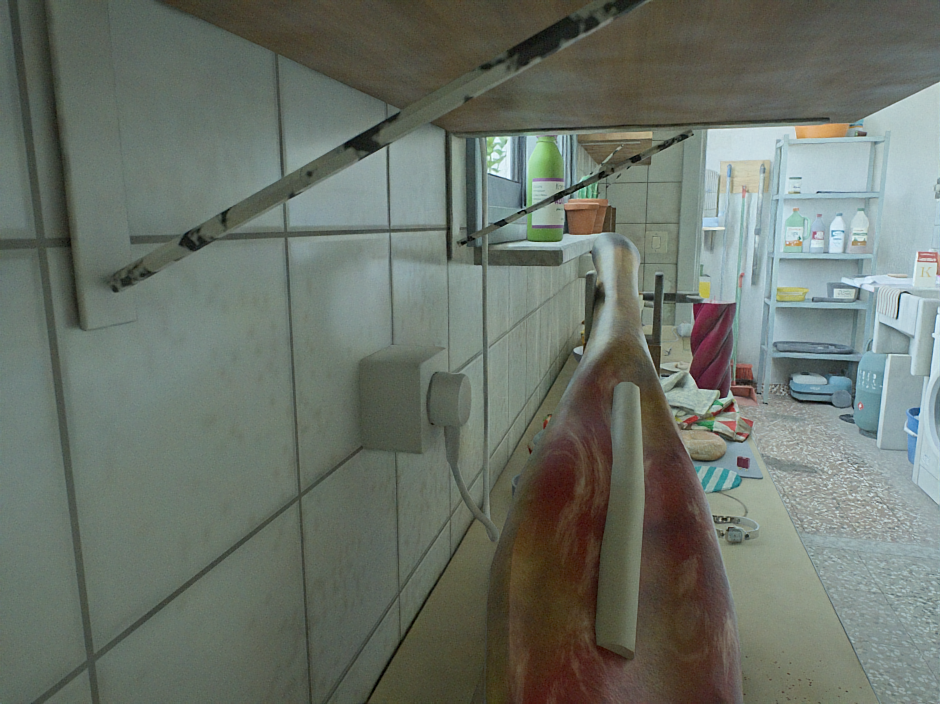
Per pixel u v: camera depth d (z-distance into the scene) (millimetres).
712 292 4725
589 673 328
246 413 326
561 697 316
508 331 950
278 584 362
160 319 265
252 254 325
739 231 4609
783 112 513
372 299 471
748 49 325
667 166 2417
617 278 614
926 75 384
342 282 423
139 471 258
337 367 421
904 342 3488
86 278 222
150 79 255
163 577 273
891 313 3262
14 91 201
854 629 2005
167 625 277
